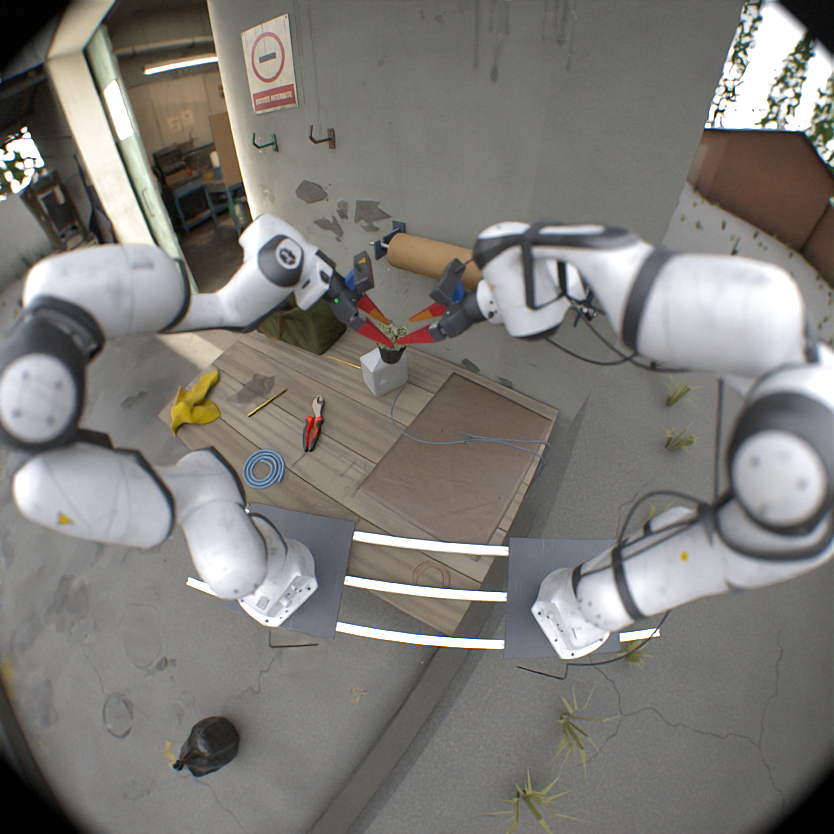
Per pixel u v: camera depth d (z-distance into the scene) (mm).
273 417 1002
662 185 447
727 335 186
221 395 1055
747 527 207
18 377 134
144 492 294
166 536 327
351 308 613
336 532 771
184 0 1770
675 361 253
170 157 3133
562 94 416
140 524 283
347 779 859
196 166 3832
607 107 394
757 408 155
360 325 639
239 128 778
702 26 200
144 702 915
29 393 141
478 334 1006
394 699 1108
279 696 1072
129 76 2093
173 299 309
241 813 683
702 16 189
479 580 732
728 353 193
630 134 410
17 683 727
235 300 477
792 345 152
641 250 256
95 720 776
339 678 1154
